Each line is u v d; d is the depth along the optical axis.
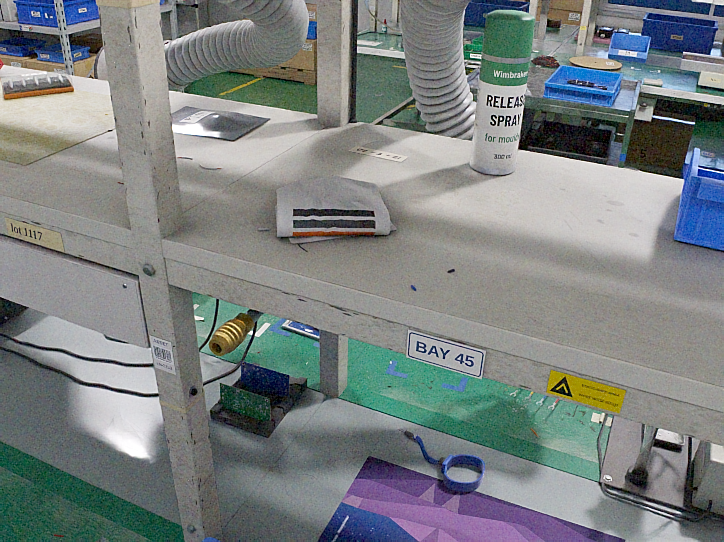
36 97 1.085
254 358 1.336
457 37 0.882
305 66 6.069
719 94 3.225
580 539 0.981
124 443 1.125
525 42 0.764
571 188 0.814
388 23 4.529
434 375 1.306
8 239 0.789
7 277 0.816
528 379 0.563
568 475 1.092
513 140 0.824
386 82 6.264
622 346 0.536
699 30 3.968
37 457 1.089
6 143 0.896
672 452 1.131
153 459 1.097
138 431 1.151
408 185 0.806
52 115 1.004
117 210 0.726
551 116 5.502
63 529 0.968
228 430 1.161
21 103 1.055
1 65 1.205
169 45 1.259
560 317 0.570
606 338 0.545
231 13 7.917
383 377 1.297
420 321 0.582
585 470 1.100
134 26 0.569
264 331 1.416
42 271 0.778
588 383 0.539
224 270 0.653
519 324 0.559
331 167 0.850
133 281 0.718
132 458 1.097
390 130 0.981
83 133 0.936
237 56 1.172
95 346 1.354
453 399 1.247
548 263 0.651
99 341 1.369
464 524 1.002
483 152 0.833
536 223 0.727
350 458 1.114
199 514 0.874
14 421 1.160
